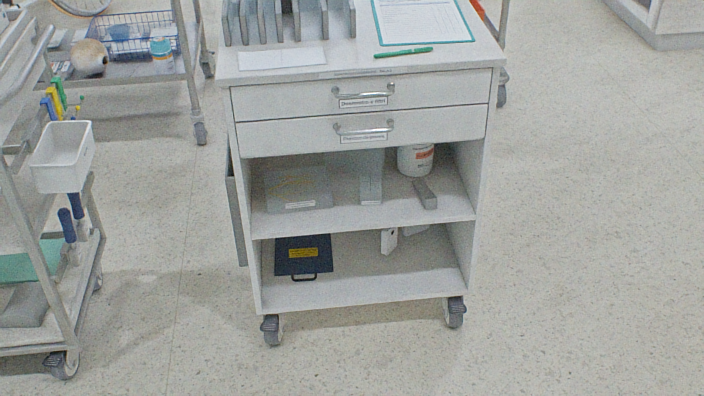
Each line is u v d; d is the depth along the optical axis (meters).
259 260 2.030
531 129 2.986
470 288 1.998
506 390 1.901
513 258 2.330
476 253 1.915
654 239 2.390
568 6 4.076
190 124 3.091
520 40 3.714
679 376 1.924
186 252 2.396
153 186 2.716
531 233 2.431
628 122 3.013
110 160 2.873
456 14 1.736
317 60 1.551
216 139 2.984
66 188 1.631
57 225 2.534
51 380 1.967
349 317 2.133
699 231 2.418
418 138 1.657
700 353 1.987
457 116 1.631
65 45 3.090
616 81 3.316
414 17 1.727
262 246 2.177
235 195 1.740
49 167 1.590
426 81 1.565
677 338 2.034
